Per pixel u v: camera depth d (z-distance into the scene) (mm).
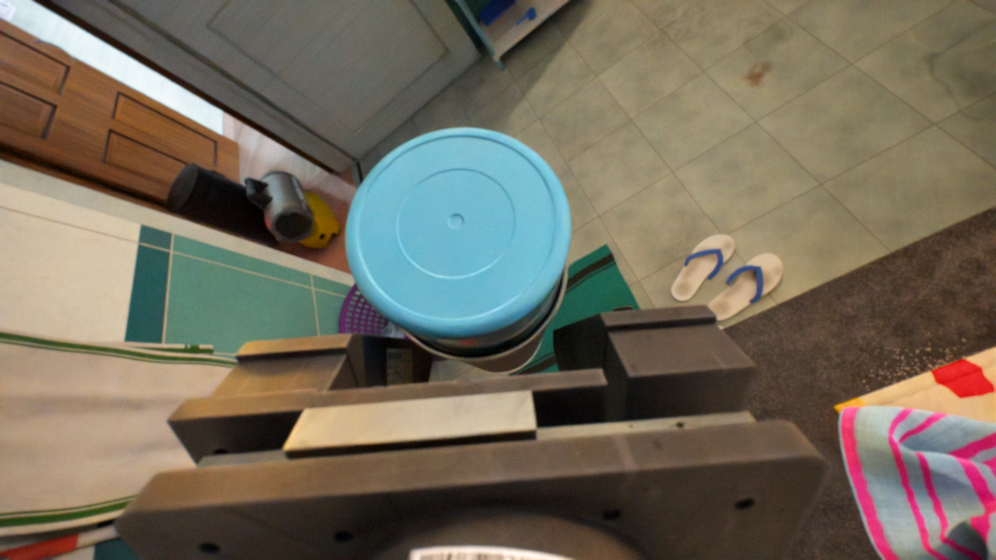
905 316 352
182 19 1441
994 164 955
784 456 51
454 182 101
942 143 1015
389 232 97
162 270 997
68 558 632
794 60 1255
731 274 1133
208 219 2112
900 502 320
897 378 343
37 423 629
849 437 341
